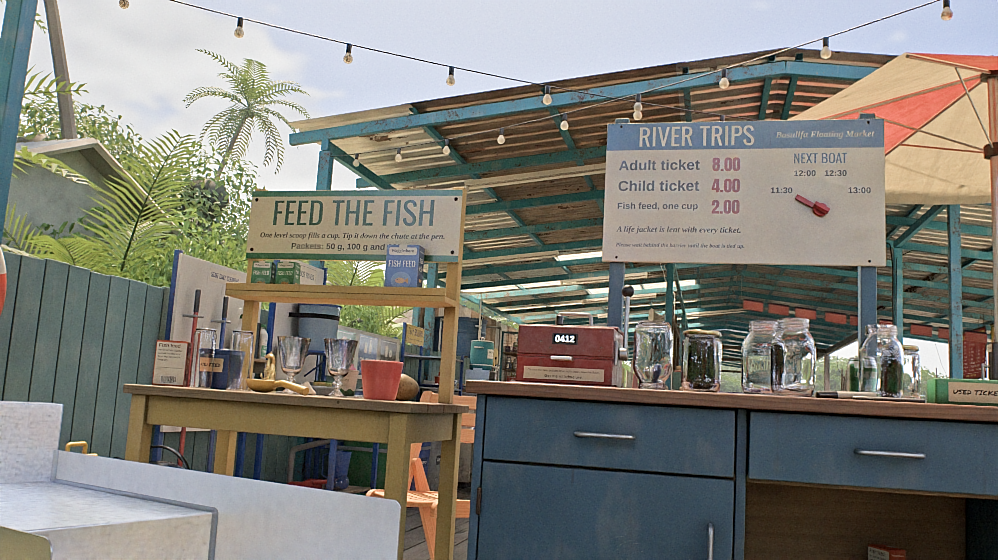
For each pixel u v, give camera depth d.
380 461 5.608
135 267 13.603
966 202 4.389
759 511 2.184
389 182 6.894
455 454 2.359
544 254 9.975
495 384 1.889
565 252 10.791
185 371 2.211
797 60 5.054
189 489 0.953
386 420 1.992
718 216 2.280
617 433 1.834
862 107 3.669
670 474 1.815
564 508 1.838
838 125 2.237
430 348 7.952
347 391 2.242
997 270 3.416
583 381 2.046
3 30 3.139
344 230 2.555
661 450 1.806
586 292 13.913
